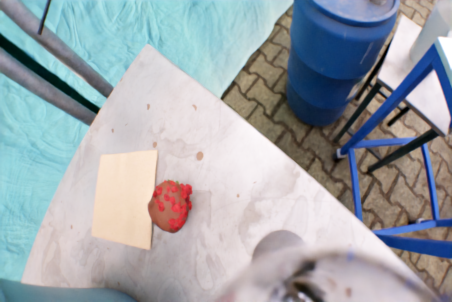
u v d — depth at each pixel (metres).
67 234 0.251
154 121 0.258
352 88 0.669
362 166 0.890
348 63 0.539
